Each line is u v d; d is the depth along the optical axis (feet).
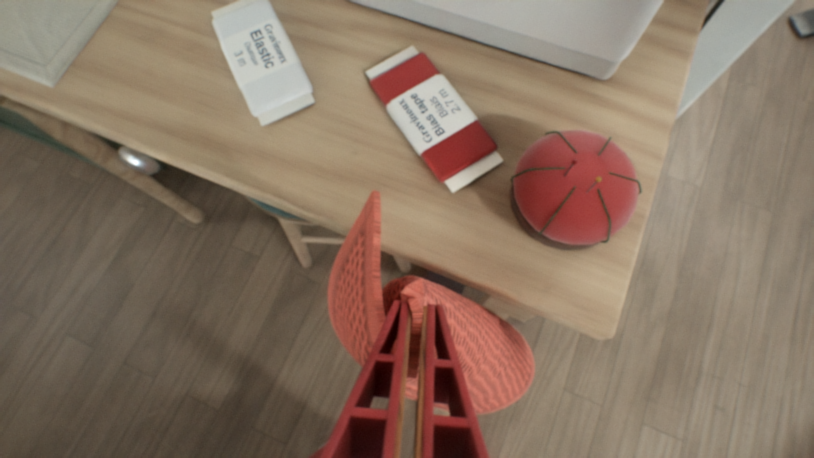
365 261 0.524
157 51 1.143
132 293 3.444
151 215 3.640
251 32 1.111
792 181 3.490
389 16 1.145
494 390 0.946
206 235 3.566
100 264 3.529
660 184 3.531
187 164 1.042
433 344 0.342
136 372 3.259
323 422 3.098
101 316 3.399
